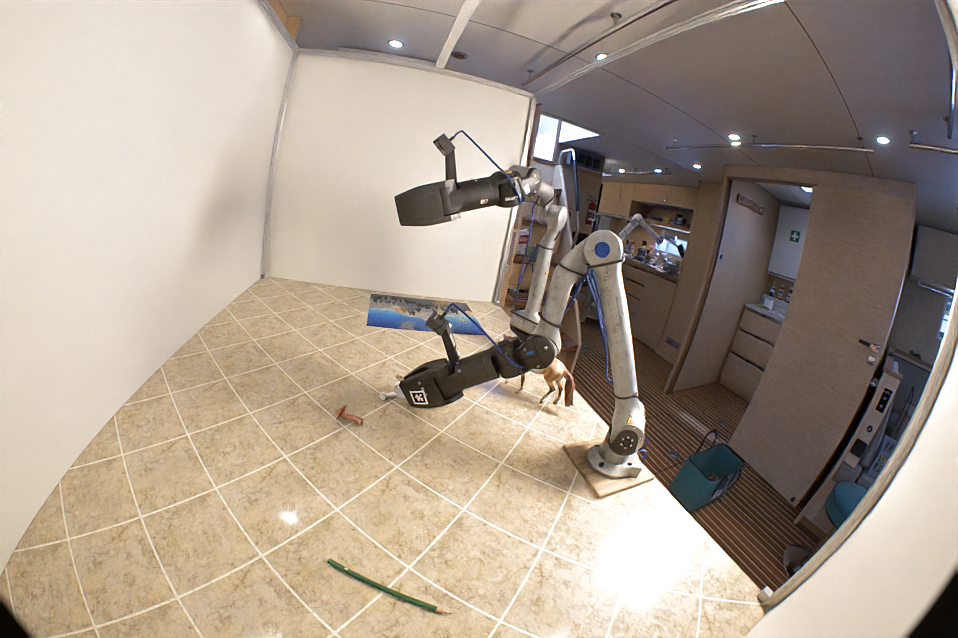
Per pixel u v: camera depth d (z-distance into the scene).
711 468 1.292
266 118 0.997
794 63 0.589
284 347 0.777
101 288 0.321
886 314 0.683
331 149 1.218
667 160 2.554
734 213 2.105
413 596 0.256
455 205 0.652
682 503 1.121
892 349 0.890
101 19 0.175
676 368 2.290
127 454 0.267
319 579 0.245
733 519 0.953
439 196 0.634
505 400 0.763
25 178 0.131
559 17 0.939
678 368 2.280
